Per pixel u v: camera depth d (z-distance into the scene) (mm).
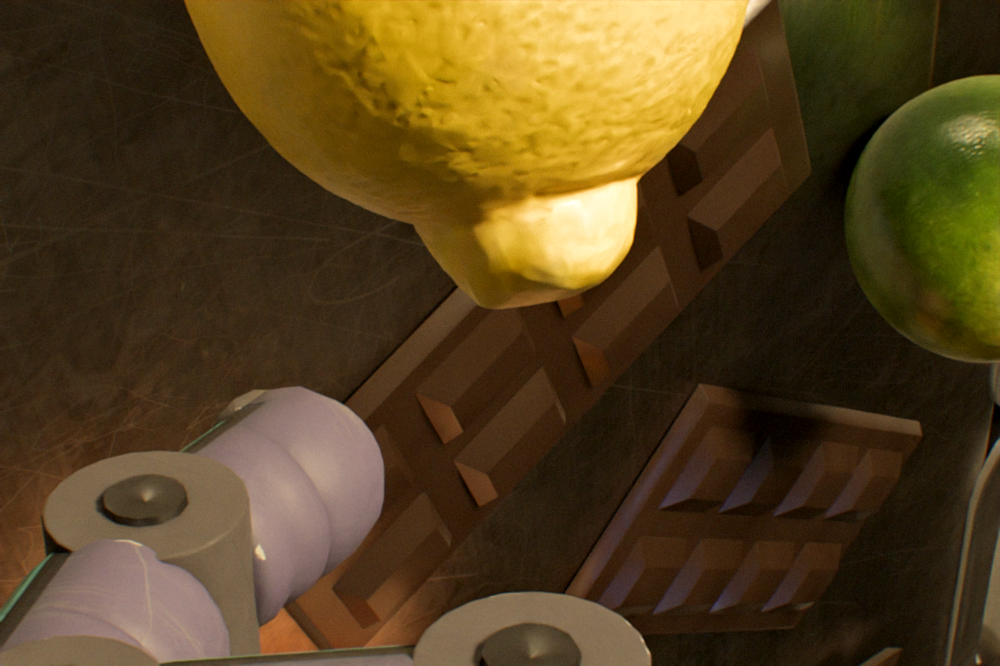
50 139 289
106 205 304
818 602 615
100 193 302
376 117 239
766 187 429
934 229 440
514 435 413
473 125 238
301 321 354
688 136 399
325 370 368
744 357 486
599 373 426
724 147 407
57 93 285
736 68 401
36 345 310
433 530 409
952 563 686
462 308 382
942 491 639
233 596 138
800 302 492
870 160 455
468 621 115
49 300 307
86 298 312
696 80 248
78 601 129
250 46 243
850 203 460
